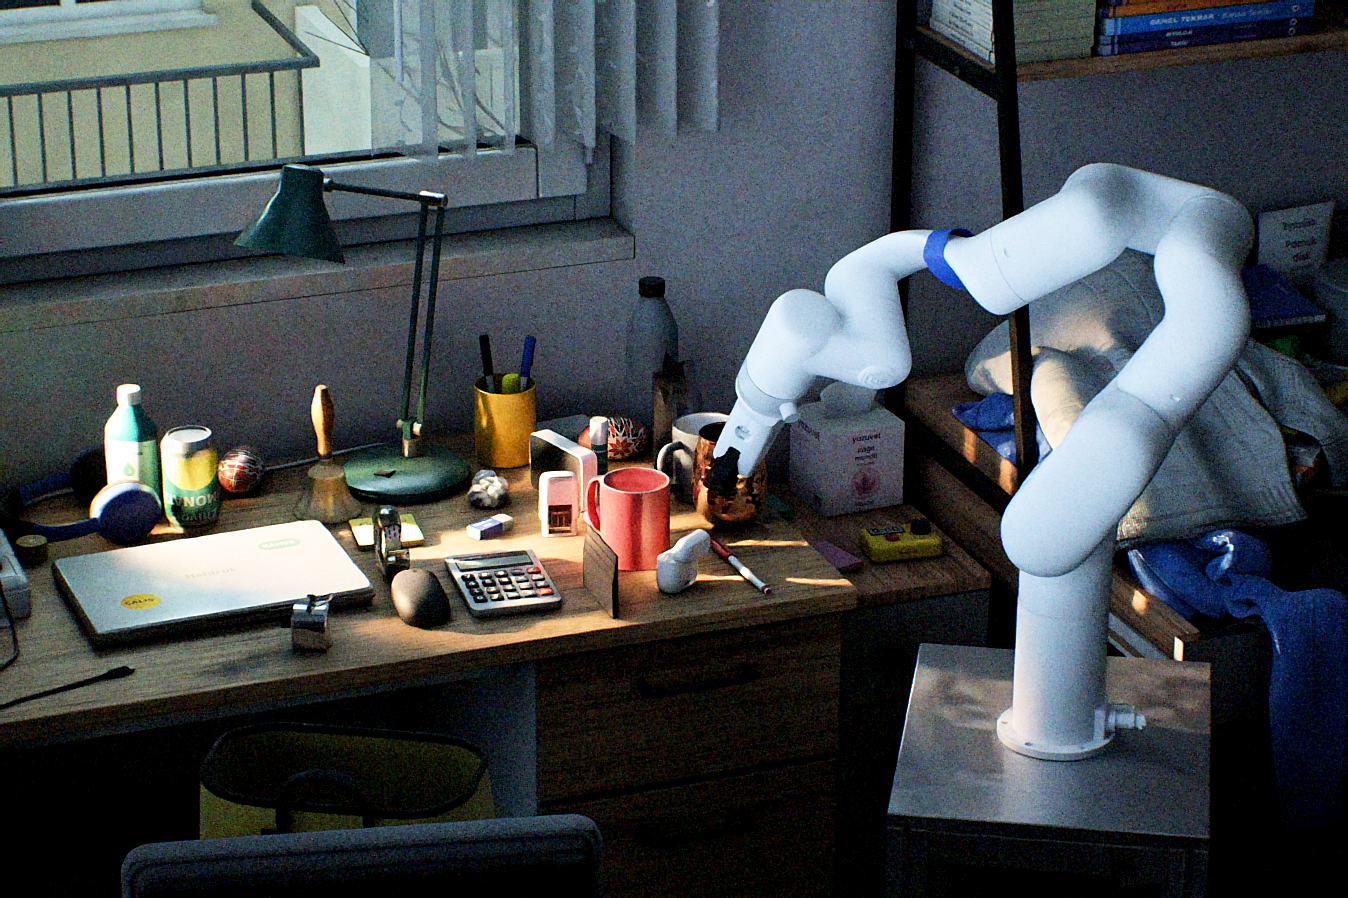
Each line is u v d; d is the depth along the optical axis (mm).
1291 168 4602
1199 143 4535
